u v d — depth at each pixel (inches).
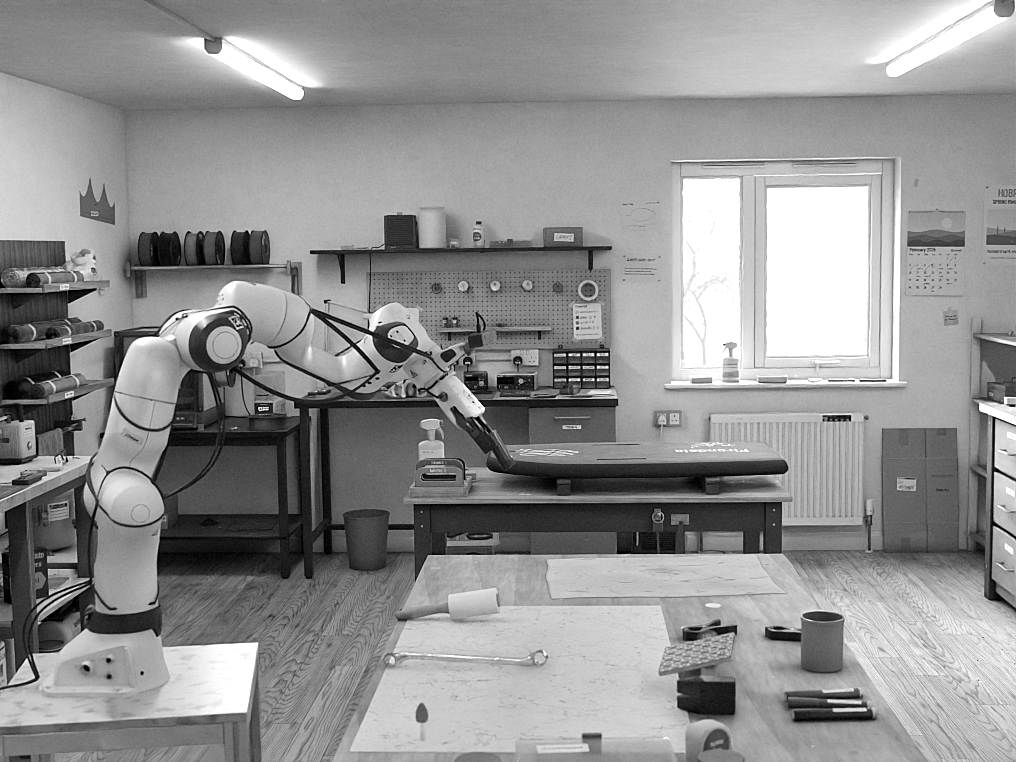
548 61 219.44
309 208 284.15
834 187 285.89
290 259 285.38
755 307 288.31
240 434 263.48
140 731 89.88
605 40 198.01
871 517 282.49
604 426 261.21
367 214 283.74
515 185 281.81
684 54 213.47
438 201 282.83
